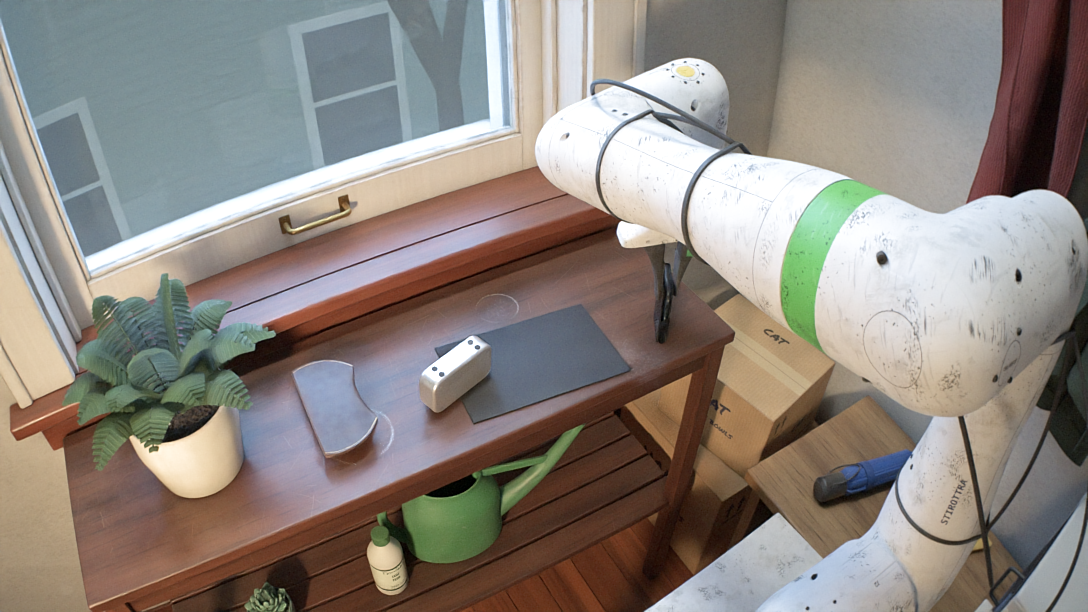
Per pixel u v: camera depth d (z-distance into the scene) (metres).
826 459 1.225
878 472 1.140
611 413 1.556
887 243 0.387
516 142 1.243
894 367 0.387
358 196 1.181
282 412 1.046
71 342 1.038
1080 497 0.860
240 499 0.949
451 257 1.133
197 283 1.139
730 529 1.528
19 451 1.055
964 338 0.342
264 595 1.226
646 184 0.604
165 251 1.086
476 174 1.253
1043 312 0.356
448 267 1.143
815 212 0.437
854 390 1.389
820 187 0.445
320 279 1.115
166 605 1.458
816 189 0.446
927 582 0.639
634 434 1.628
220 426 0.890
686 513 1.538
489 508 1.283
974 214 0.383
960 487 0.565
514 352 1.086
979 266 0.345
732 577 0.937
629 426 1.636
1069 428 0.787
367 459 0.979
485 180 1.270
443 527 1.263
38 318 0.915
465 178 1.249
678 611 0.914
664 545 1.510
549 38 1.094
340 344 1.130
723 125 0.732
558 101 1.177
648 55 1.100
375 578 1.284
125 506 0.951
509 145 1.241
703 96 0.705
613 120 0.655
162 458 0.870
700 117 0.709
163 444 0.854
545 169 0.746
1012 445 0.524
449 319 1.149
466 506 1.256
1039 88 0.639
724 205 0.511
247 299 1.099
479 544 1.330
